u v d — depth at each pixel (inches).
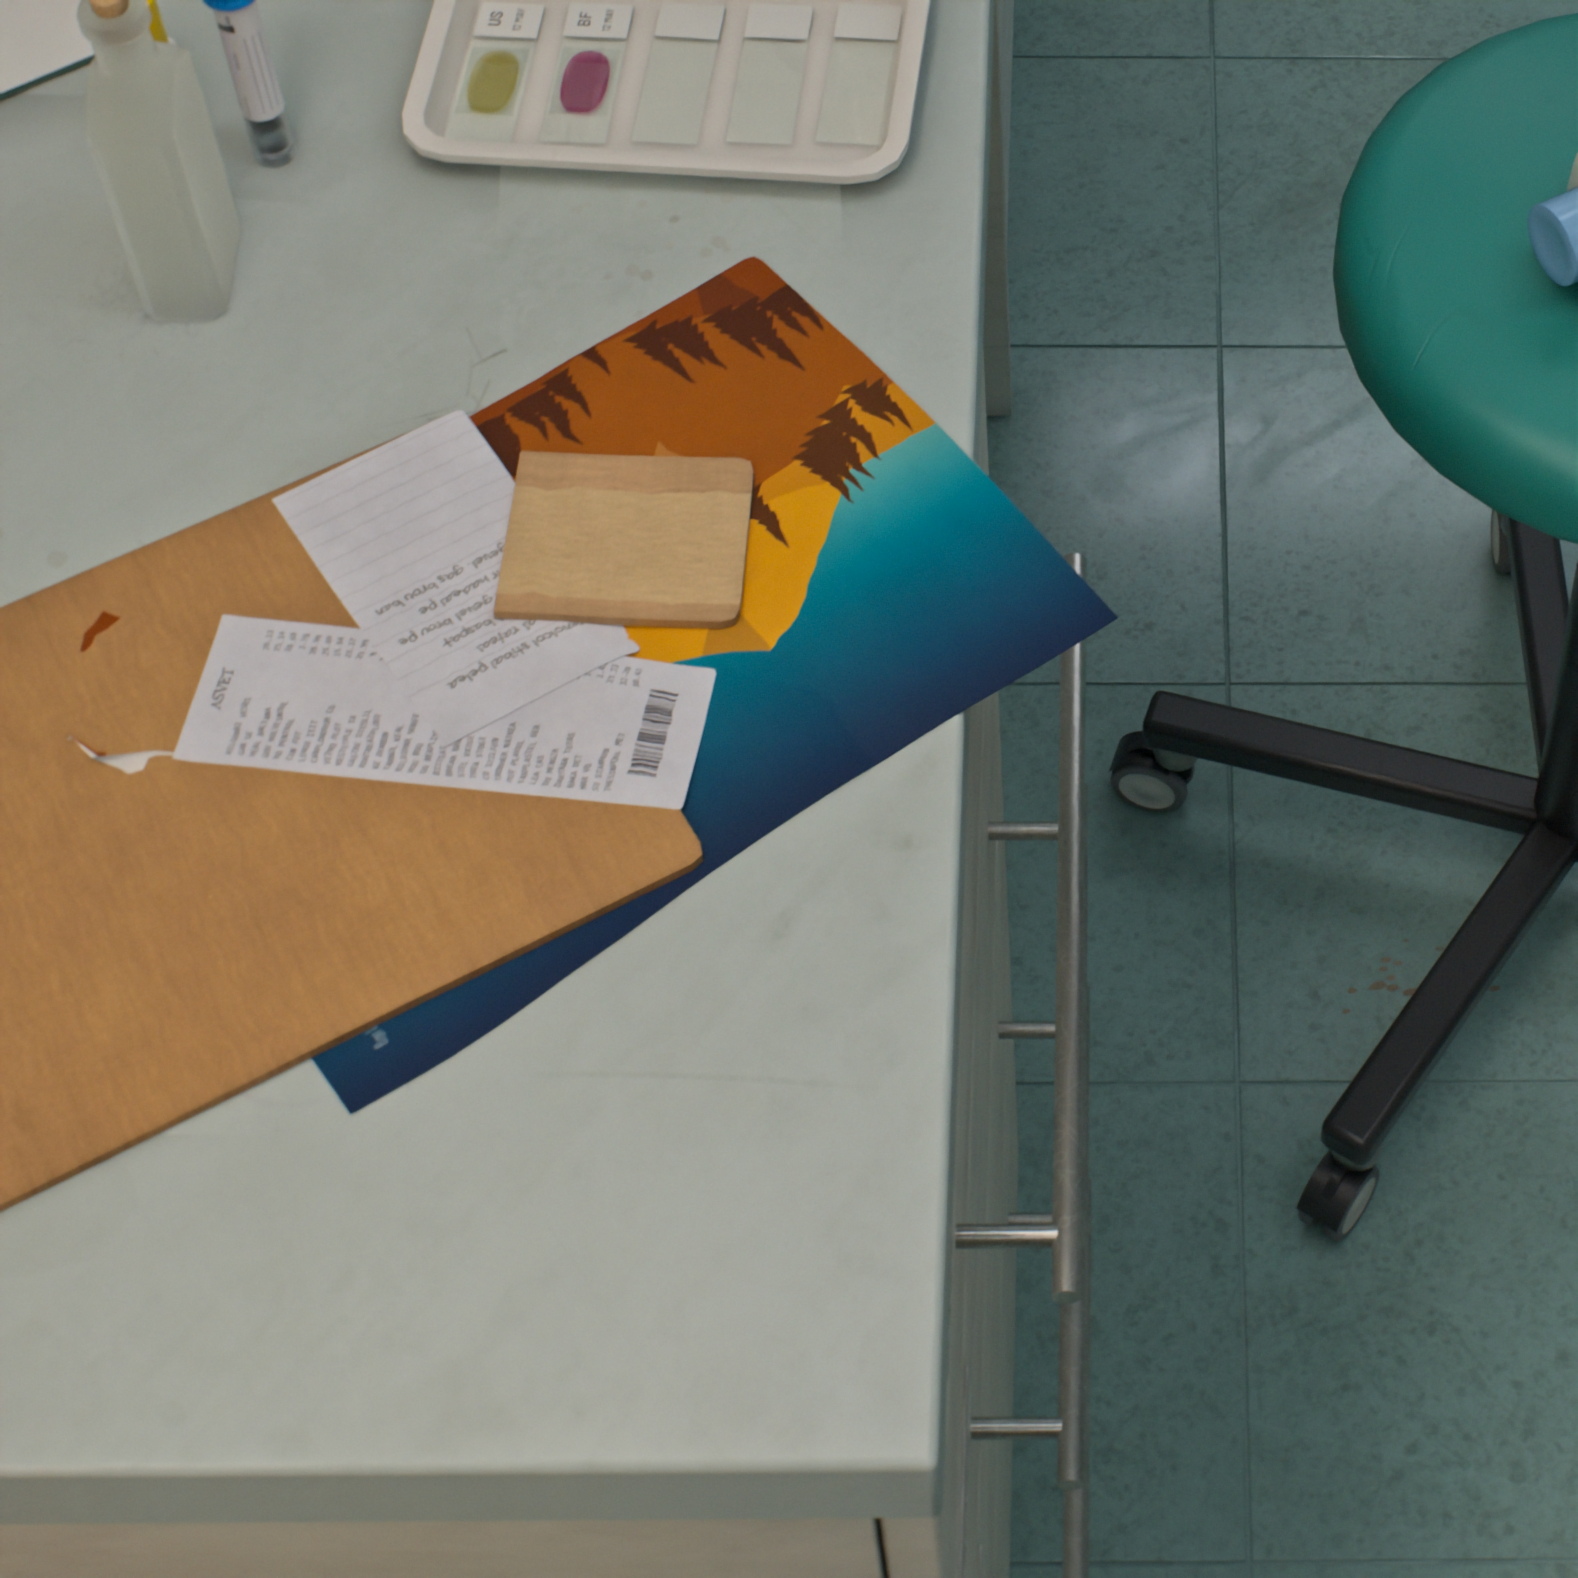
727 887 42.08
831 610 44.75
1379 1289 76.84
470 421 46.49
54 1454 37.27
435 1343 38.19
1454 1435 74.68
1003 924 63.54
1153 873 83.71
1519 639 88.54
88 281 48.21
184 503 45.71
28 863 41.87
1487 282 63.66
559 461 45.98
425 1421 37.61
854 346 47.71
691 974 41.29
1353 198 65.45
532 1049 40.58
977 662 44.35
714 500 45.69
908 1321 38.49
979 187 49.83
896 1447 37.55
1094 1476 73.90
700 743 43.39
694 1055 40.59
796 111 50.58
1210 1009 81.32
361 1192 39.35
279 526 45.25
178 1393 37.75
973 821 49.64
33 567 44.97
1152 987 81.67
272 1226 39.05
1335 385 93.92
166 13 51.71
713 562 45.02
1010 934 82.52
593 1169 39.60
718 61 51.22
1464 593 89.45
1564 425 61.48
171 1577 40.64
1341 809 85.04
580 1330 38.33
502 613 44.23
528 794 42.64
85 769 42.75
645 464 46.05
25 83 50.43
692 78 50.97
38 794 42.50
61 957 41.04
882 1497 38.05
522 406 46.84
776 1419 37.72
